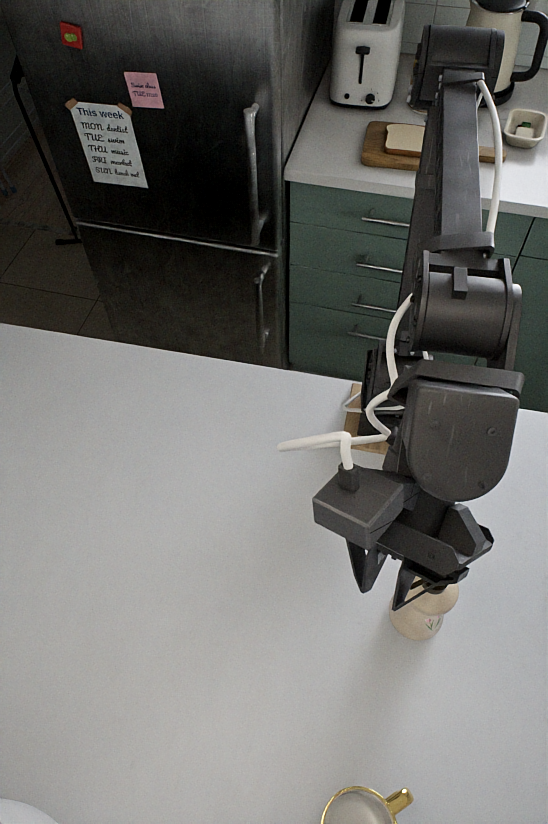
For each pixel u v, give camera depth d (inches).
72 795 29.25
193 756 30.07
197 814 28.73
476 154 21.29
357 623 33.51
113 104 54.69
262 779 29.48
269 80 49.30
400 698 31.37
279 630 33.37
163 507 37.61
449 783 29.25
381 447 39.22
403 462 16.85
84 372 43.63
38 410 41.85
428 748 30.09
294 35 52.11
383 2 62.22
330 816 28.38
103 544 36.33
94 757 30.12
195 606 34.18
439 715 30.90
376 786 29.23
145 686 31.90
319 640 33.04
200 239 65.79
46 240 106.35
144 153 58.08
